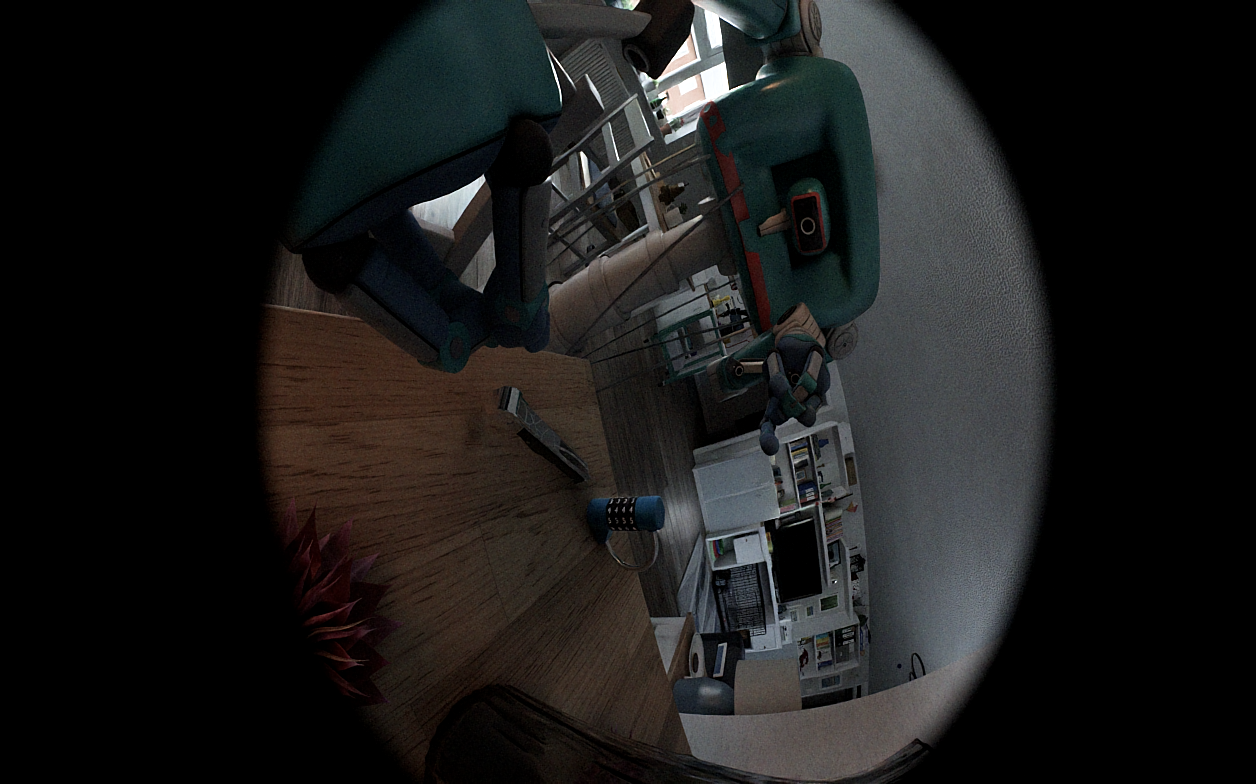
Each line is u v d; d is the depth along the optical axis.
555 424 0.215
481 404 0.149
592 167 1.231
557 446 0.167
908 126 0.719
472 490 0.128
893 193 1.052
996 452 0.670
